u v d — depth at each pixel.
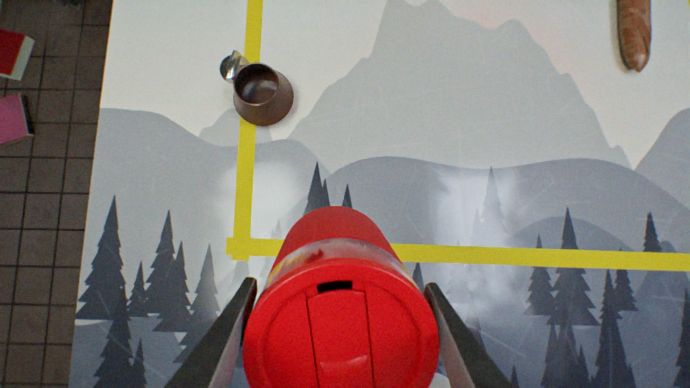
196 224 0.507
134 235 0.504
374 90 0.537
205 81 0.535
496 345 0.492
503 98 0.538
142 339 0.486
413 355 0.111
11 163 1.281
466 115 0.534
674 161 0.530
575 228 0.515
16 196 1.266
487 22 0.554
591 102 0.540
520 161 0.526
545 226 0.515
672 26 0.559
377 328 0.108
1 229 1.254
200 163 0.519
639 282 0.506
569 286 0.504
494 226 0.513
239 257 0.502
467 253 0.508
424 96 0.537
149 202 0.510
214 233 0.506
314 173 0.519
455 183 0.521
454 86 0.540
